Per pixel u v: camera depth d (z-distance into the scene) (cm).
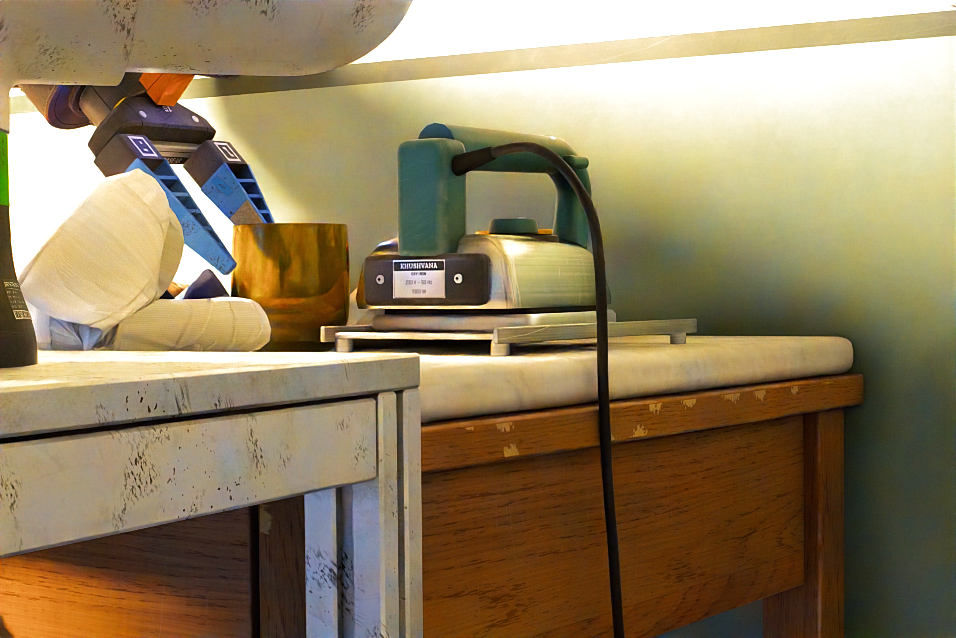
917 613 147.4
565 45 163.8
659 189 159.1
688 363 123.7
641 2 159.7
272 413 73.3
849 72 149.5
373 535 81.6
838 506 145.8
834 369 145.2
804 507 143.5
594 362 113.5
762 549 136.9
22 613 103.4
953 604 145.7
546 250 122.8
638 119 160.1
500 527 106.7
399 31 173.6
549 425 107.8
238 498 71.0
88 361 78.6
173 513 67.0
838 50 150.0
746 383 132.4
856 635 150.2
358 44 79.2
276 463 73.6
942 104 145.4
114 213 102.5
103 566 99.9
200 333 108.6
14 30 73.1
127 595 99.0
